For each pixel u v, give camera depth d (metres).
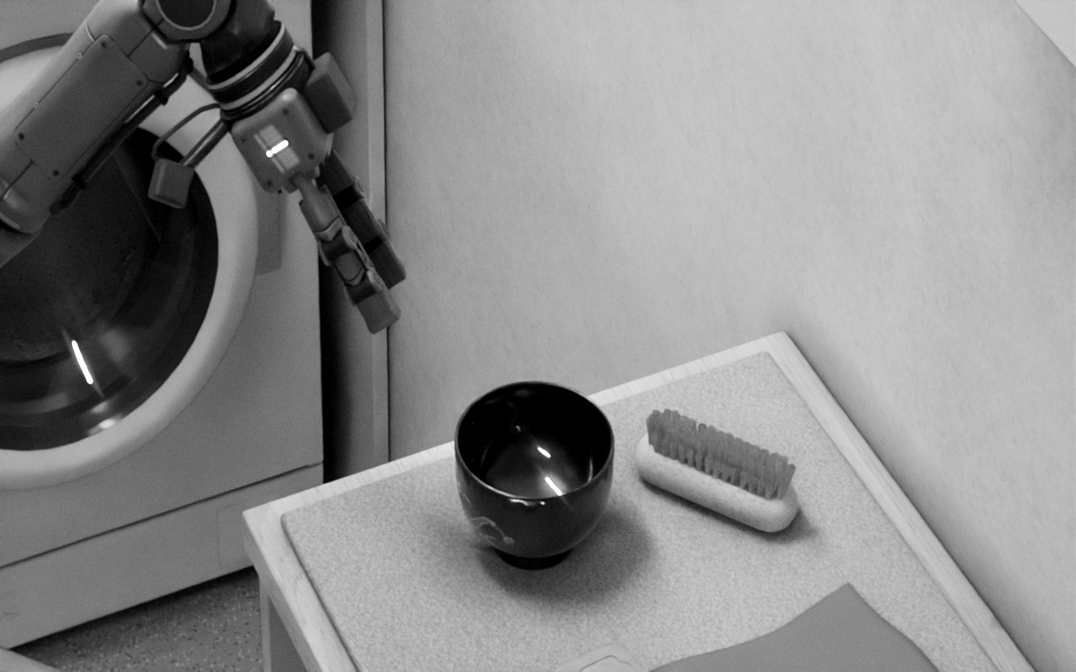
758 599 2.230
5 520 3.345
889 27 2.206
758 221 2.474
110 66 2.112
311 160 2.114
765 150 2.434
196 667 3.448
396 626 2.203
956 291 2.197
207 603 3.519
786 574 2.249
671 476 2.290
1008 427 2.170
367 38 3.199
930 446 2.284
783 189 2.420
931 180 2.196
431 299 3.249
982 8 2.081
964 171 2.150
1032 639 2.203
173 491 3.431
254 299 3.351
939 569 2.274
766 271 2.480
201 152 2.132
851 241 2.331
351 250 2.140
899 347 2.296
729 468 2.277
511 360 3.066
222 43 2.092
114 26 2.100
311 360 3.428
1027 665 2.206
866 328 2.339
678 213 2.615
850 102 2.285
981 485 2.224
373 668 2.173
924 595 2.236
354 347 3.464
